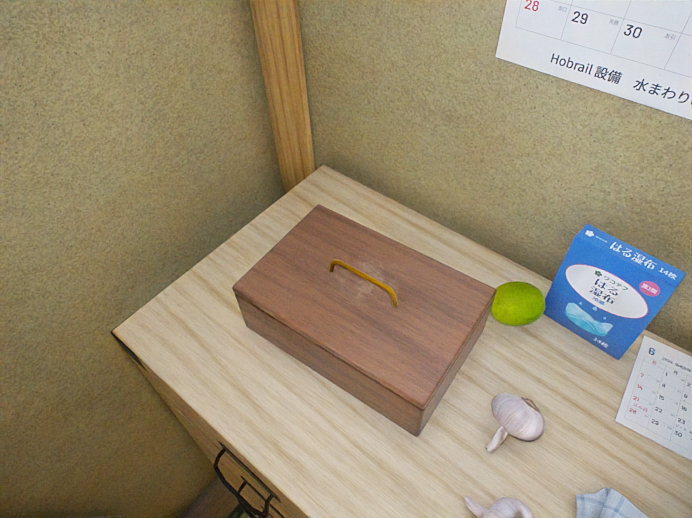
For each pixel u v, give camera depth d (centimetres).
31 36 51.8
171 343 62.9
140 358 61.7
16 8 49.6
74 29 54.8
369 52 64.2
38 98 55.3
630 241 56.6
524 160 59.1
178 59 66.8
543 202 61.1
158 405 101.3
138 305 83.1
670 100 44.6
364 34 62.9
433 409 54.3
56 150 59.7
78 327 75.3
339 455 53.1
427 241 72.5
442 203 73.2
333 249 60.5
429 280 56.8
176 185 77.1
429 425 54.8
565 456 52.1
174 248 83.4
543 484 50.4
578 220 59.4
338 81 71.3
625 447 52.5
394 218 75.8
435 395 50.4
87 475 94.0
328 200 78.9
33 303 67.2
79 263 69.9
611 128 49.9
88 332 77.3
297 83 75.7
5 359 67.9
